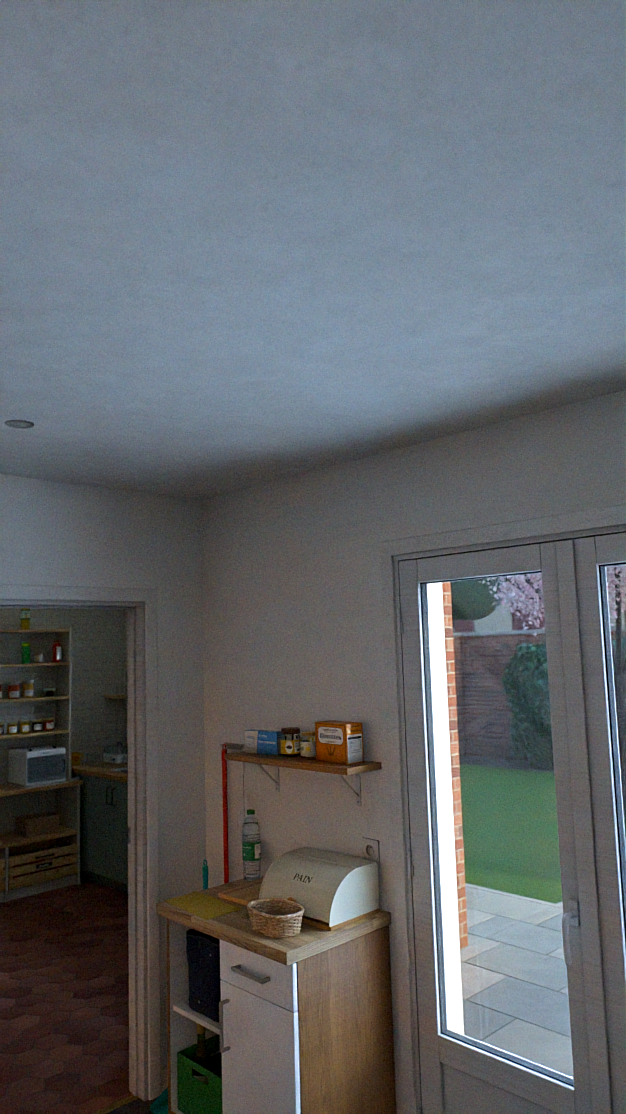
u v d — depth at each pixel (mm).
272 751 3186
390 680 2877
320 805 3114
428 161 1190
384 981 2769
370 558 2996
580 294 1665
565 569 2404
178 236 1383
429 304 1692
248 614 3498
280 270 1519
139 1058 3331
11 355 1906
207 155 1159
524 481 2537
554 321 1802
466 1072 2571
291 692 3270
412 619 2834
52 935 5270
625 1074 2203
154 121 1081
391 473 2944
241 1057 2646
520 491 2546
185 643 3659
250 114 1073
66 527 3308
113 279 1535
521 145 1158
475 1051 2551
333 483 3161
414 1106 2699
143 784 3435
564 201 1310
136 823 3447
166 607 3608
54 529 3270
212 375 2088
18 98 1029
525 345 1943
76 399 2250
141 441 2719
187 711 3629
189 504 3754
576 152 1179
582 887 2310
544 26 935
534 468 2514
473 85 1030
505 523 2566
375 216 1338
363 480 3044
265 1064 2560
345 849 3005
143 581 3538
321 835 3101
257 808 3383
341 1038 2604
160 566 3608
